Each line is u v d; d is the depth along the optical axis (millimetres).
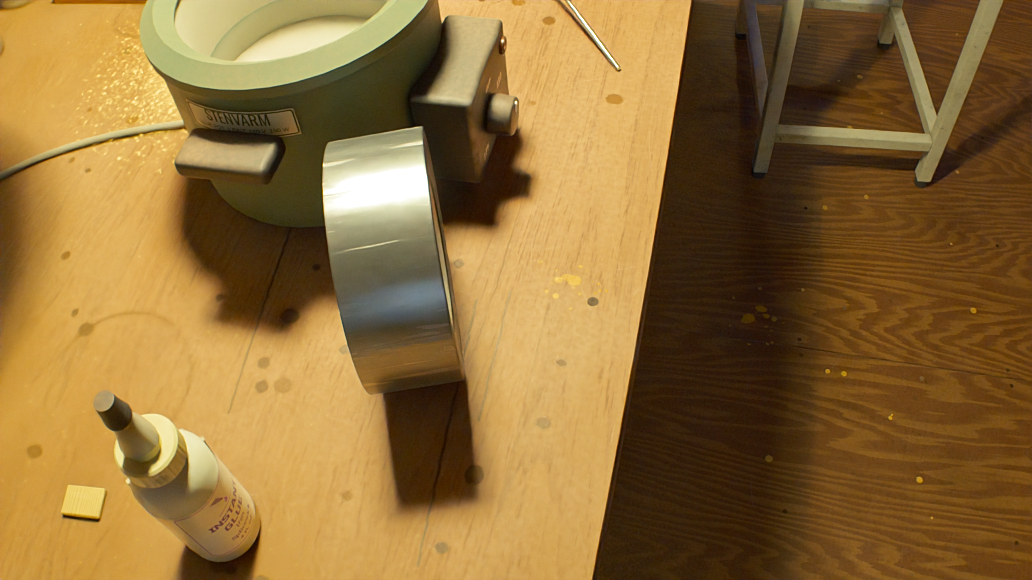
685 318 1564
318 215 529
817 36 1997
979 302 1553
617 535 1342
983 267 1599
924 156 1659
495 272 528
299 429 473
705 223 1685
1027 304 1545
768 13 2050
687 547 1324
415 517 442
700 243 1658
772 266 1621
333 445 467
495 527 438
